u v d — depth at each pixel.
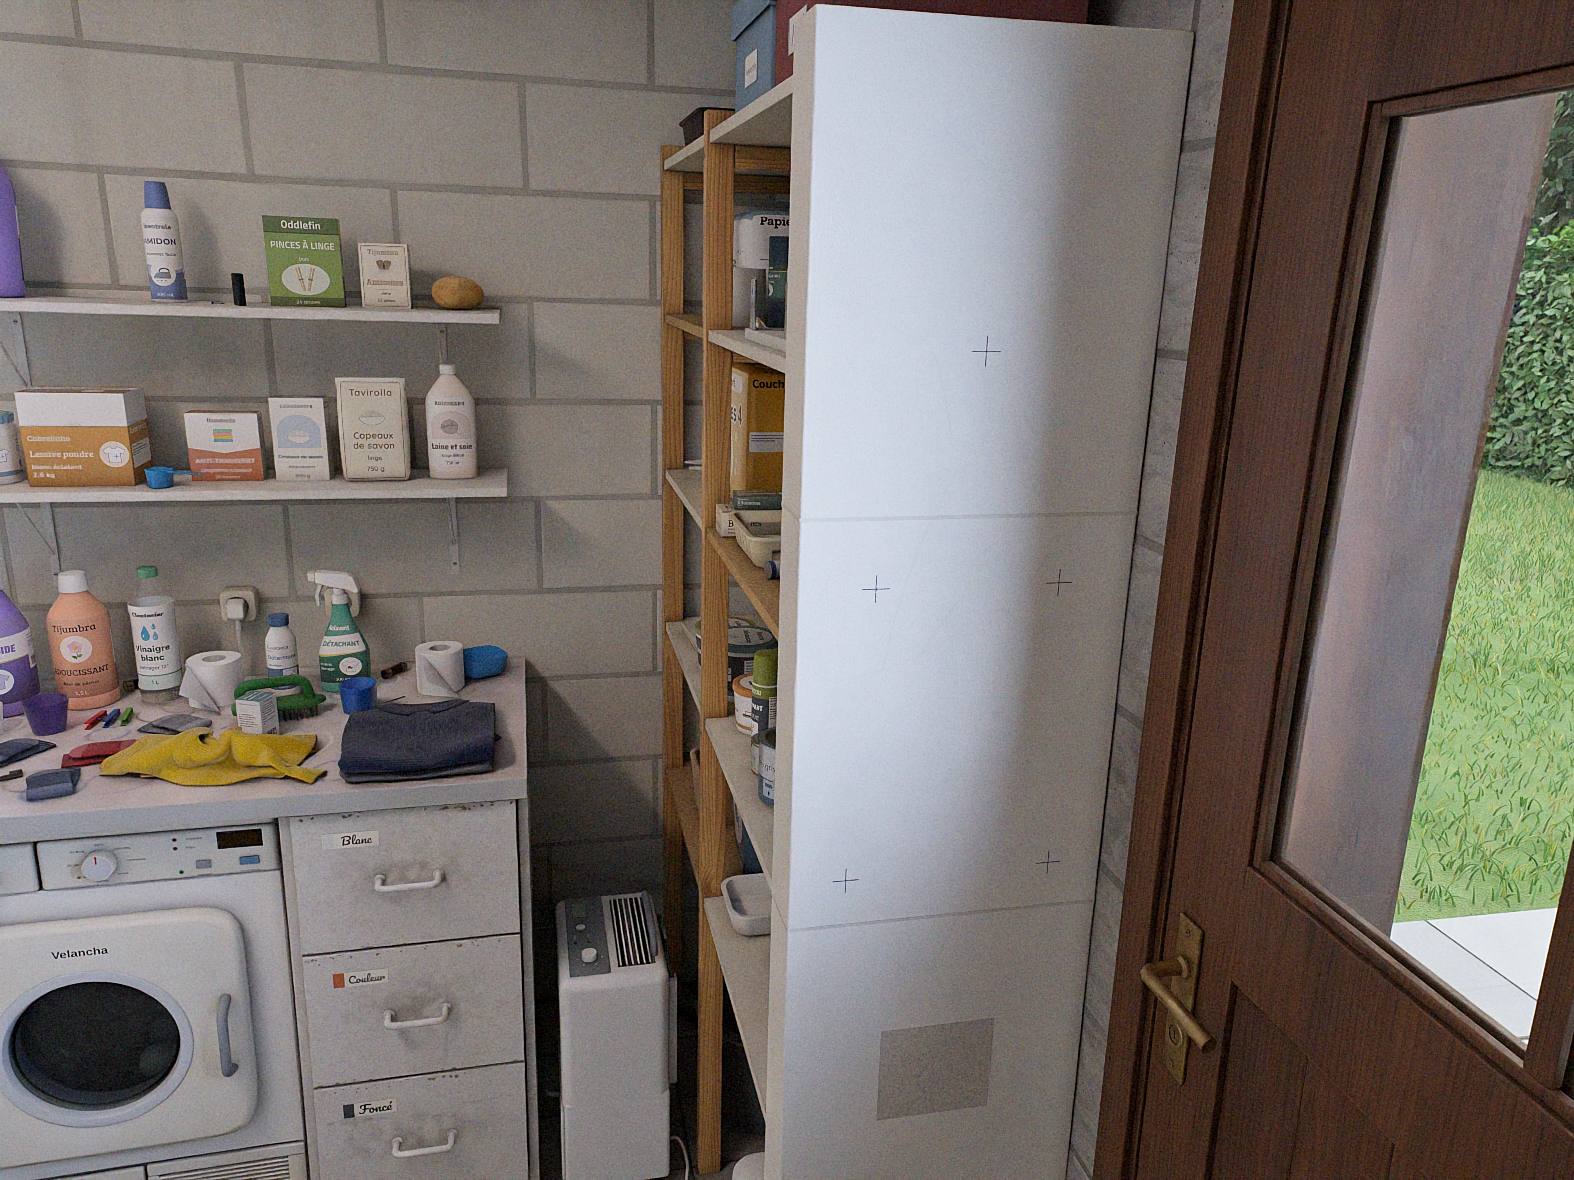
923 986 1.433
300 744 2.040
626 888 2.813
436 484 2.263
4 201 2.029
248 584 2.424
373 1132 2.116
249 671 2.472
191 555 2.384
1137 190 1.216
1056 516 1.298
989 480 1.269
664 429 2.485
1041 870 1.426
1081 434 1.278
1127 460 1.299
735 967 1.942
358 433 2.235
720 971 2.204
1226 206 1.121
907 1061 1.458
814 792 1.325
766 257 2.099
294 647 2.307
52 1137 1.989
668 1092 2.219
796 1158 1.461
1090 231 1.217
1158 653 1.266
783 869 1.375
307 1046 2.061
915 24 1.122
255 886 1.990
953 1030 1.461
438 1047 2.099
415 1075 2.109
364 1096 2.092
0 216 2.028
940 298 1.200
